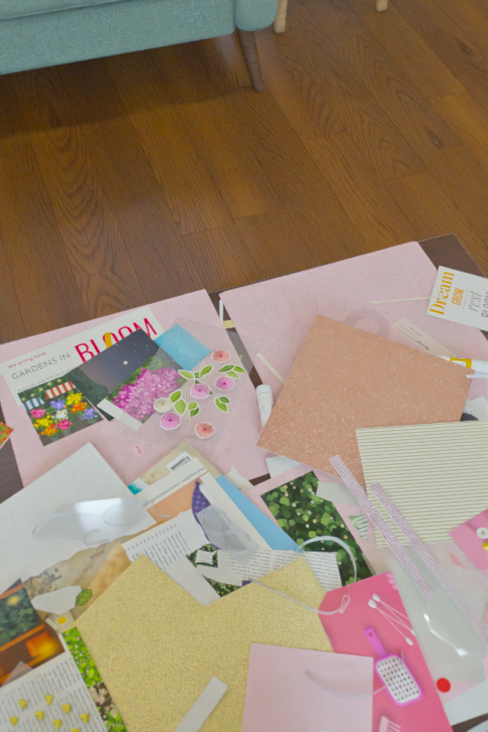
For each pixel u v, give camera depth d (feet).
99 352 3.668
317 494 3.243
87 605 2.948
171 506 3.189
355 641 2.880
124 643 2.860
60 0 6.077
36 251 6.131
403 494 3.233
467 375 3.551
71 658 2.820
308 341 3.624
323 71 7.609
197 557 3.062
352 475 3.268
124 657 2.828
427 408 3.464
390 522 3.167
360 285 3.950
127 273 6.016
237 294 3.897
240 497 3.217
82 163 6.748
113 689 2.769
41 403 3.494
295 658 2.839
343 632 2.896
